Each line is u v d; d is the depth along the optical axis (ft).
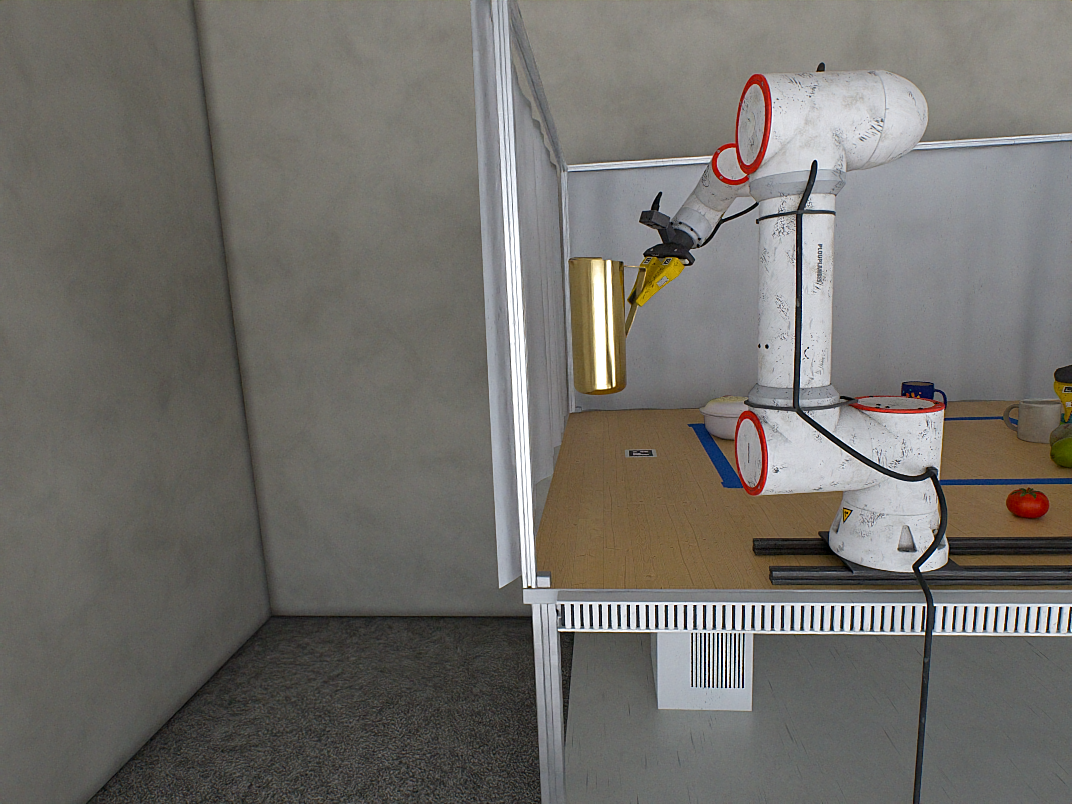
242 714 6.515
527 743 5.915
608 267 3.842
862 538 2.816
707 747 4.692
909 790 4.210
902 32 6.627
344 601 8.405
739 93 6.872
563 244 6.718
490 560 8.114
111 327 5.852
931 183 6.396
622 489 4.298
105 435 5.745
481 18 2.621
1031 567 2.760
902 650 5.788
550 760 3.146
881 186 6.429
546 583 2.916
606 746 4.751
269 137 7.399
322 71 7.213
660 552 3.256
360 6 7.052
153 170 6.470
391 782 5.511
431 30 7.032
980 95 6.668
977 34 6.569
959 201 6.374
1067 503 3.667
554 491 4.321
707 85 6.886
